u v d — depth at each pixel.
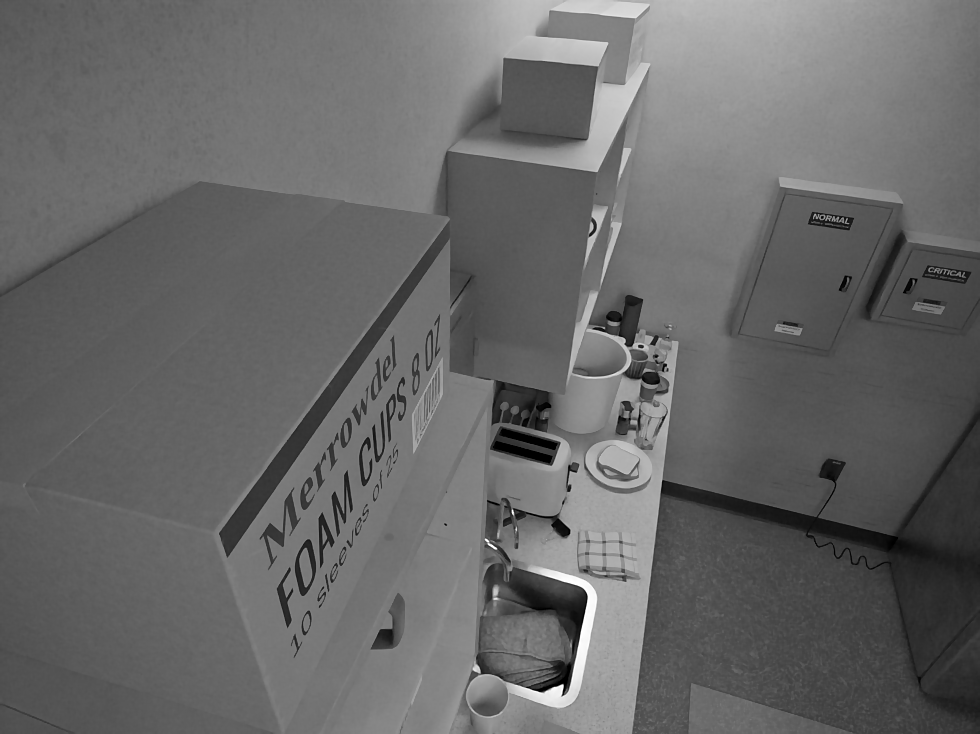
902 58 1.875
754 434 2.782
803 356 2.505
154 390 0.356
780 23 1.916
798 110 2.031
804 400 2.614
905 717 2.326
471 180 1.325
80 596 0.354
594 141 1.388
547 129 1.402
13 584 0.368
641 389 2.257
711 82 2.060
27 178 0.468
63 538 0.319
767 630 2.583
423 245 0.513
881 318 2.228
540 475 1.746
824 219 2.098
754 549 2.903
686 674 2.424
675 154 2.219
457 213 1.378
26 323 0.404
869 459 2.680
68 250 0.513
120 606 0.349
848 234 2.103
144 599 0.336
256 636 0.338
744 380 2.645
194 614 0.332
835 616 2.645
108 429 0.330
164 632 0.354
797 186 2.087
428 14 1.083
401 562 0.507
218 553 0.289
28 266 0.483
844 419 2.609
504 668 1.597
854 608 2.679
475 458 0.751
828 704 2.353
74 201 0.509
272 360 0.383
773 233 2.173
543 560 1.729
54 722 0.402
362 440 0.443
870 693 2.392
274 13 0.696
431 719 0.934
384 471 0.505
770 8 1.902
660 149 2.224
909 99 1.927
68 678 0.425
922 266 2.091
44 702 0.412
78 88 0.491
